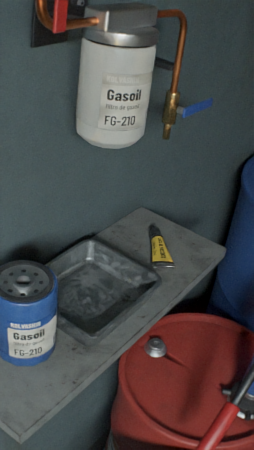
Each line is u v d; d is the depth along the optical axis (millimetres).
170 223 908
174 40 786
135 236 860
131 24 477
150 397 1011
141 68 487
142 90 504
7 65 524
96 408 1241
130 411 997
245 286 1201
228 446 904
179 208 1111
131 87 493
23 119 585
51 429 1062
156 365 1088
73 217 772
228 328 1211
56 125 642
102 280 752
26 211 669
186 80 880
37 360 586
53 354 620
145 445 990
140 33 470
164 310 725
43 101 600
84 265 776
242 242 1197
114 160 799
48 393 568
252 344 1172
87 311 692
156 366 1085
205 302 1662
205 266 812
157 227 892
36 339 561
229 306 1277
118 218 895
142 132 550
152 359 1101
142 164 882
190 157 1042
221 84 1014
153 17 502
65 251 795
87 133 527
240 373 1090
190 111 649
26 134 602
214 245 866
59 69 597
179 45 601
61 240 772
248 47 1051
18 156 608
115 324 652
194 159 1064
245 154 1343
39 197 679
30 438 991
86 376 598
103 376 1178
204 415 984
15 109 566
